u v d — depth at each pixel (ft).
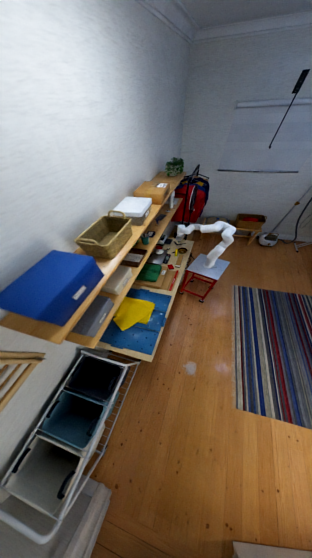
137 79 3.224
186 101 6.221
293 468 4.249
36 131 1.853
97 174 2.976
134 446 4.666
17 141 1.716
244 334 6.636
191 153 7.702
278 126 6.141
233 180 8.284
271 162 7.162
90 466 4.453
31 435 3.203
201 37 4.903
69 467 3.539
